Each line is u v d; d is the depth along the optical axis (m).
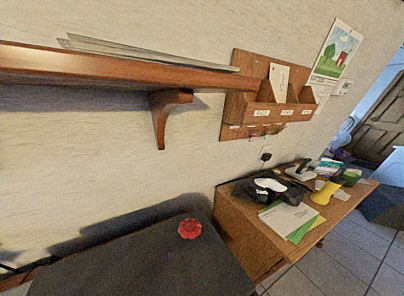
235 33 0.334
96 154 0.341
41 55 0.076
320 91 0.645
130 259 0.327
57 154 0.303
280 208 0.543
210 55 0.335
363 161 2.669
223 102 0.431
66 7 0.204
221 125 0.474
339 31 0.486
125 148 0.367
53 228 0.401
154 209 0.571
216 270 0.313
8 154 0.265
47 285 0.278
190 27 0.286
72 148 0.310
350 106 0.937
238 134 0.535
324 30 0.458
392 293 0.816
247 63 0.382
